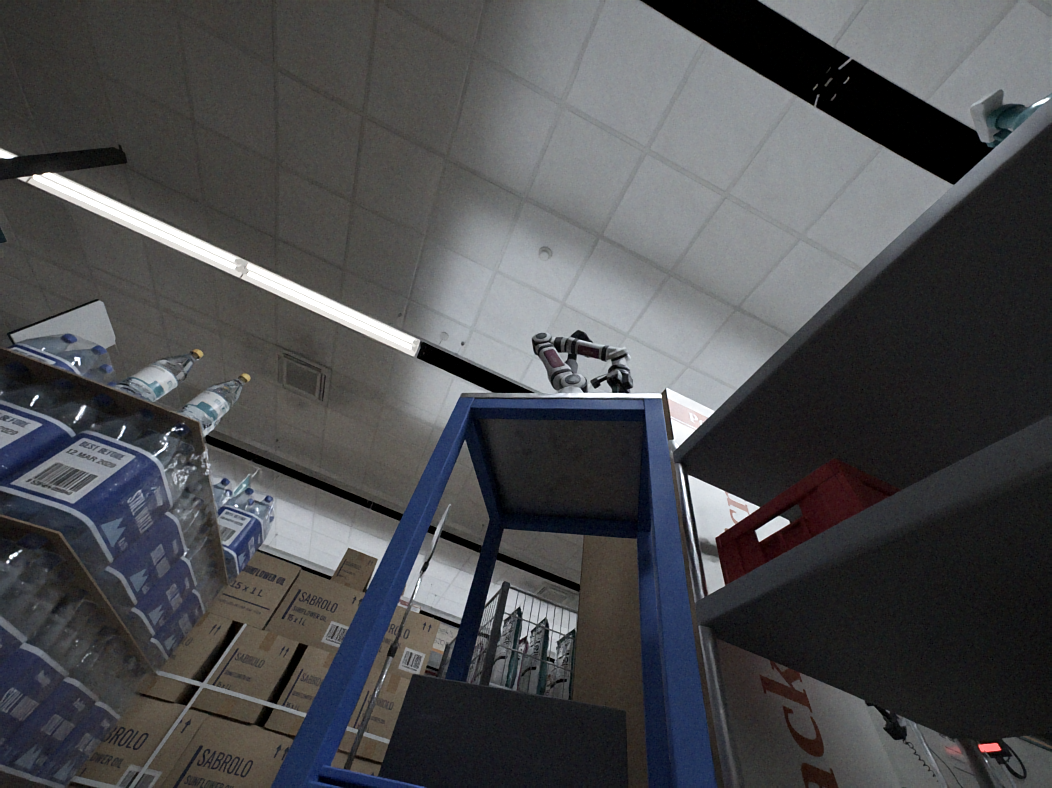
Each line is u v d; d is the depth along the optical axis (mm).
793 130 2369
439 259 3242
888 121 2064
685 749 381
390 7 2353
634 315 3246
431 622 2212
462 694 495
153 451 1150
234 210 3288
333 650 1957
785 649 646
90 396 1055
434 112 2623
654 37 2230
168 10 2563
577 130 2549
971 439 760
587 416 807
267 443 5175
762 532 1123
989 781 669
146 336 4359
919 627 545
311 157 2928
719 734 547
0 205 3669
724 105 2352
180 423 1054
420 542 629
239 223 3350
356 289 3544
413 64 2489
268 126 2853
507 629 1425
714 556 985
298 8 2431
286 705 1763
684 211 2725
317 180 3022
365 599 538
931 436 770
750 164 2502
